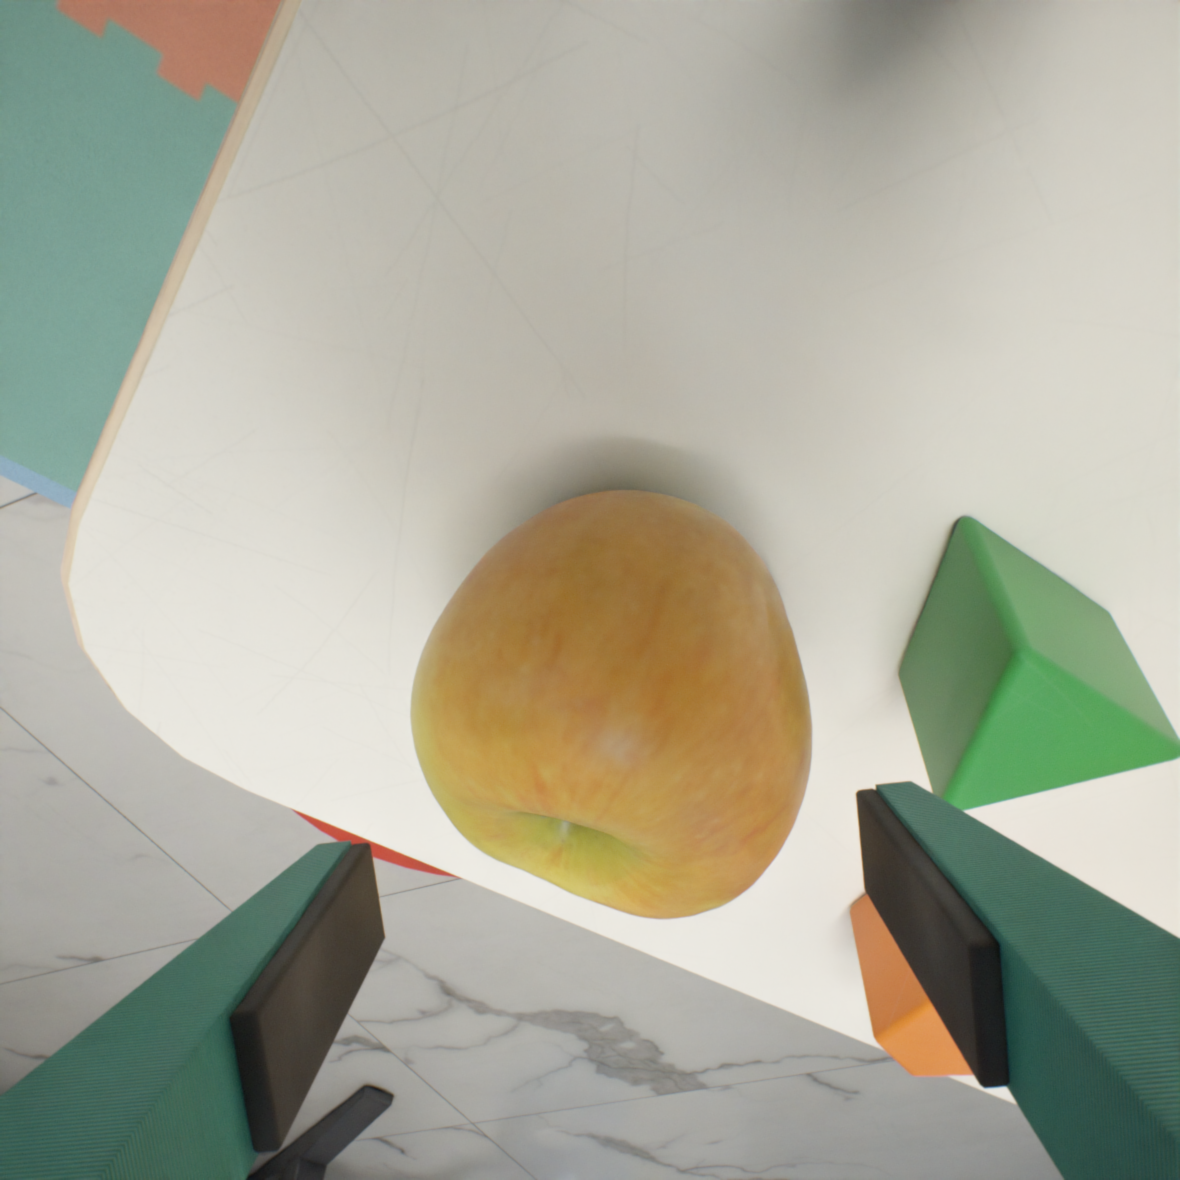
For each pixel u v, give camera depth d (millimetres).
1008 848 78
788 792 148
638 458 181
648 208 152
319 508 191
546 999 1327
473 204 152
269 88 143
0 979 1344
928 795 92
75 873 1173
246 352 170
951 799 182
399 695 224
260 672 220
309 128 146
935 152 145
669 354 167
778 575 197
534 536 153
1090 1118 54
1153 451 176
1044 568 191
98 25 585
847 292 159
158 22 583
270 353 170
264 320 166
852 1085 1459
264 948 77
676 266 158
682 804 137
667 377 170
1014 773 176
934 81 139
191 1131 61
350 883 91
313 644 214
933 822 85
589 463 182
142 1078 60
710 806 138
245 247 158
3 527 840
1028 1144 1570
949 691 183
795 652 154
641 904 157
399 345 168
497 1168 1711
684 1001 1317
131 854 1143
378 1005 1354
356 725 231
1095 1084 52
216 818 1093
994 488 182
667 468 182
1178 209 149
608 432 178
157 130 622
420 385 173
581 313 163
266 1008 70
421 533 194
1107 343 163
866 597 200
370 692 223
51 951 1291
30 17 584
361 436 180
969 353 165
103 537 197
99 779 1056
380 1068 1478
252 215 155
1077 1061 54
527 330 165
